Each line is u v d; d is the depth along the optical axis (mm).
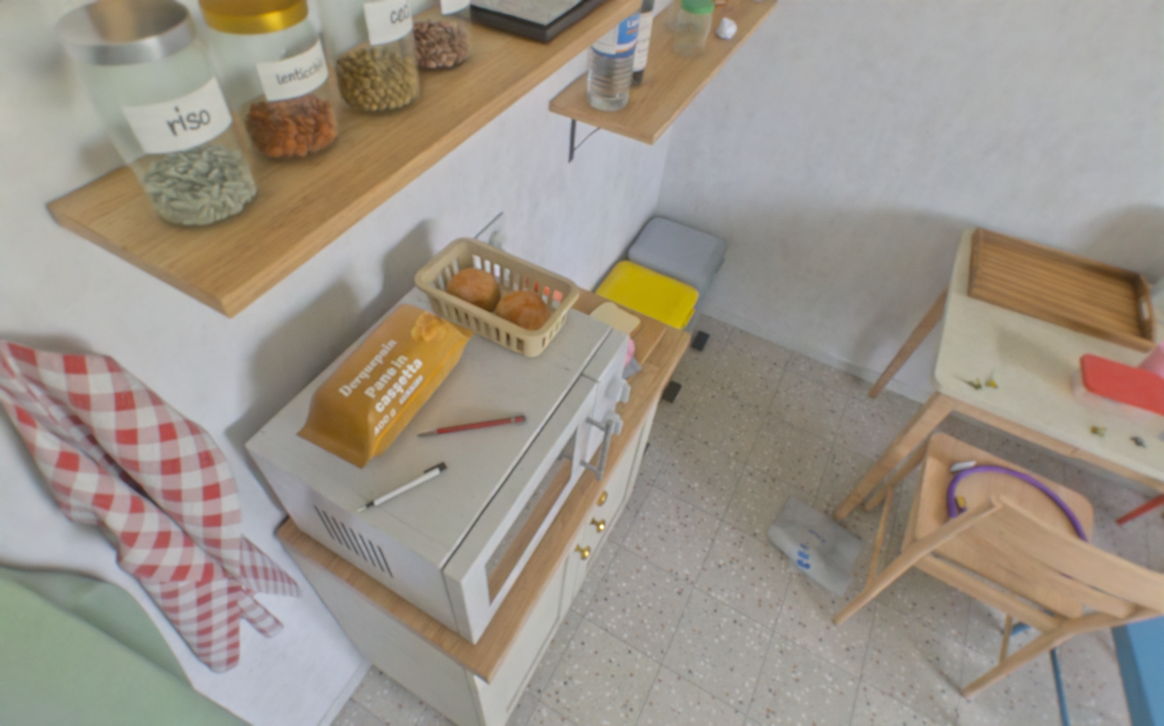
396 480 780
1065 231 1719
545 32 764
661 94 1293
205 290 469
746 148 2036
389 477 782
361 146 608
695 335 2515
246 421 859
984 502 1205
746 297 2439
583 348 939
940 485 1585
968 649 1752
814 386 2364
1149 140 1499
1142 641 1347
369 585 958
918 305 2088
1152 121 1474
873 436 2222
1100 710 1661
